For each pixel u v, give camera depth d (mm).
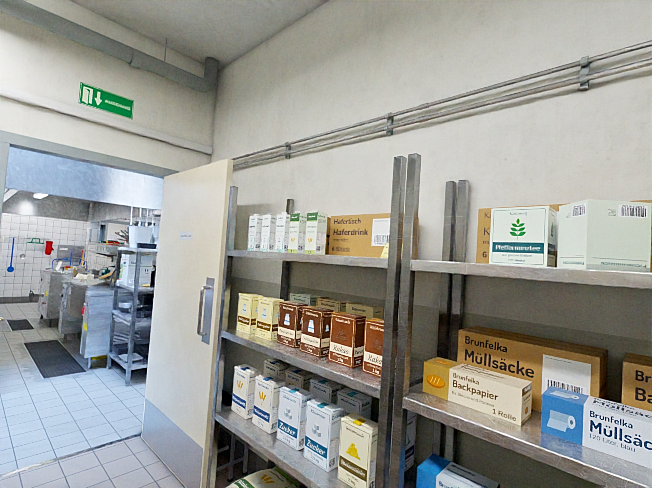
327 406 1471
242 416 1828
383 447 1142
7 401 3153
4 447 2459
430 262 1081
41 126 2237
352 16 2026
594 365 976
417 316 1594
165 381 2467
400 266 1185
